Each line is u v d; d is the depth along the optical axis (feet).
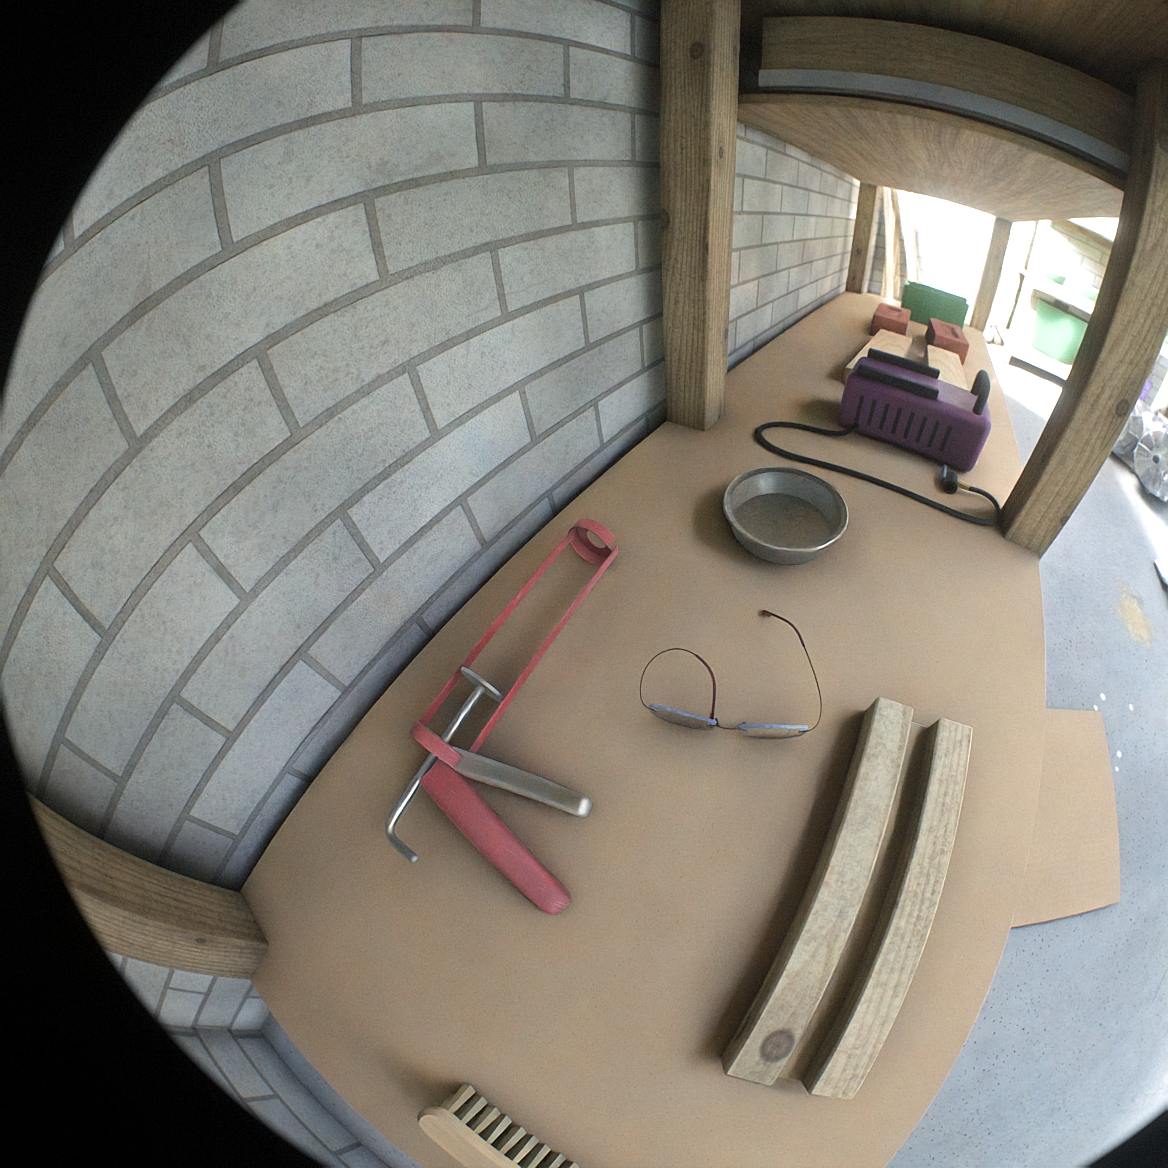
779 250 2.743
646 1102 0.360
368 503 0.934
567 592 1.333
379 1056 0.277
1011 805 0.833
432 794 0.763
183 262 0.220
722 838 0.845
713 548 1.479
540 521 1.679
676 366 1.831
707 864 0.801
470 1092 0.284
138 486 0.297
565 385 1.501
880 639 1.227
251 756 0.650
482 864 0.749
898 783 0.897
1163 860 0.918
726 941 0.672
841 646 1.212
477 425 1.205
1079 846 1.134
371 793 0.814
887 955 0.556
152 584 0.362
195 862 0.354
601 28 0.648
